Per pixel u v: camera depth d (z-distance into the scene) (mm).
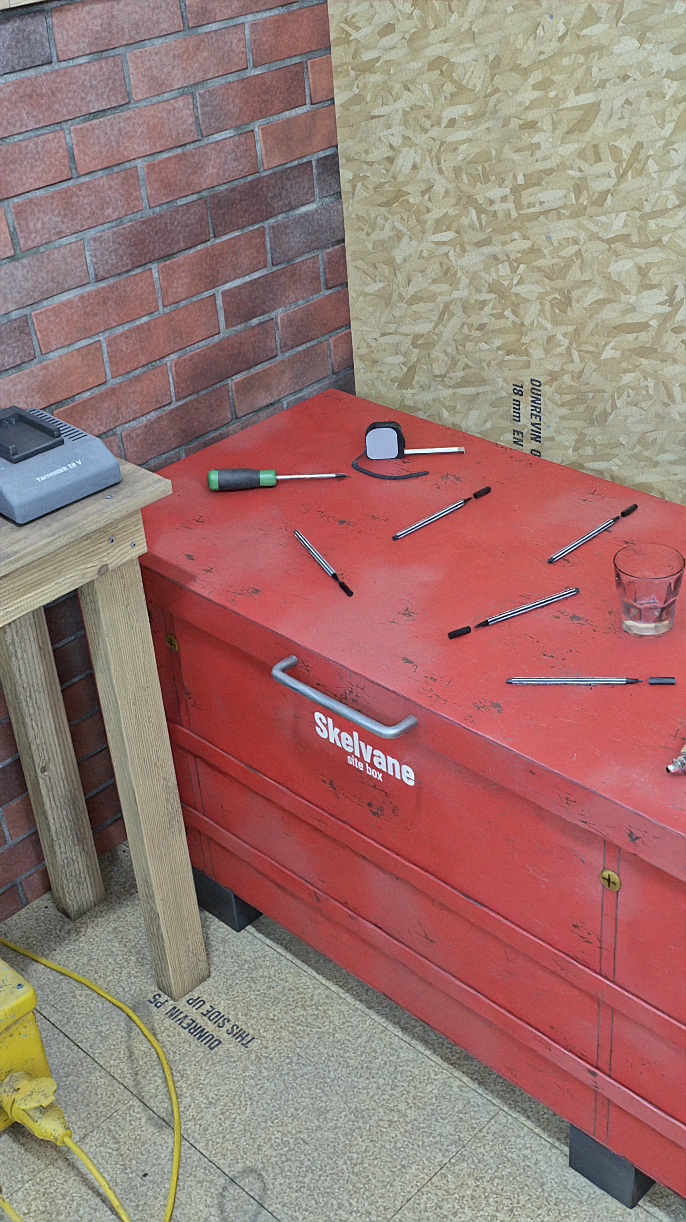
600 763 1530
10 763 2234
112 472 1728
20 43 1834
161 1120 1980
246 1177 1894
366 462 2171
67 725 2164
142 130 2012
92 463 1716
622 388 2096
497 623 1772
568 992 1703
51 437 1730
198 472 2182
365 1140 1930
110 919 2319
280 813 2007
